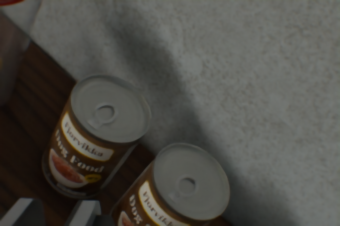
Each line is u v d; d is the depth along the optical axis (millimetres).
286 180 439
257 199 473
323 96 370
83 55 504
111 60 484
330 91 364
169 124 487
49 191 407
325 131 386
